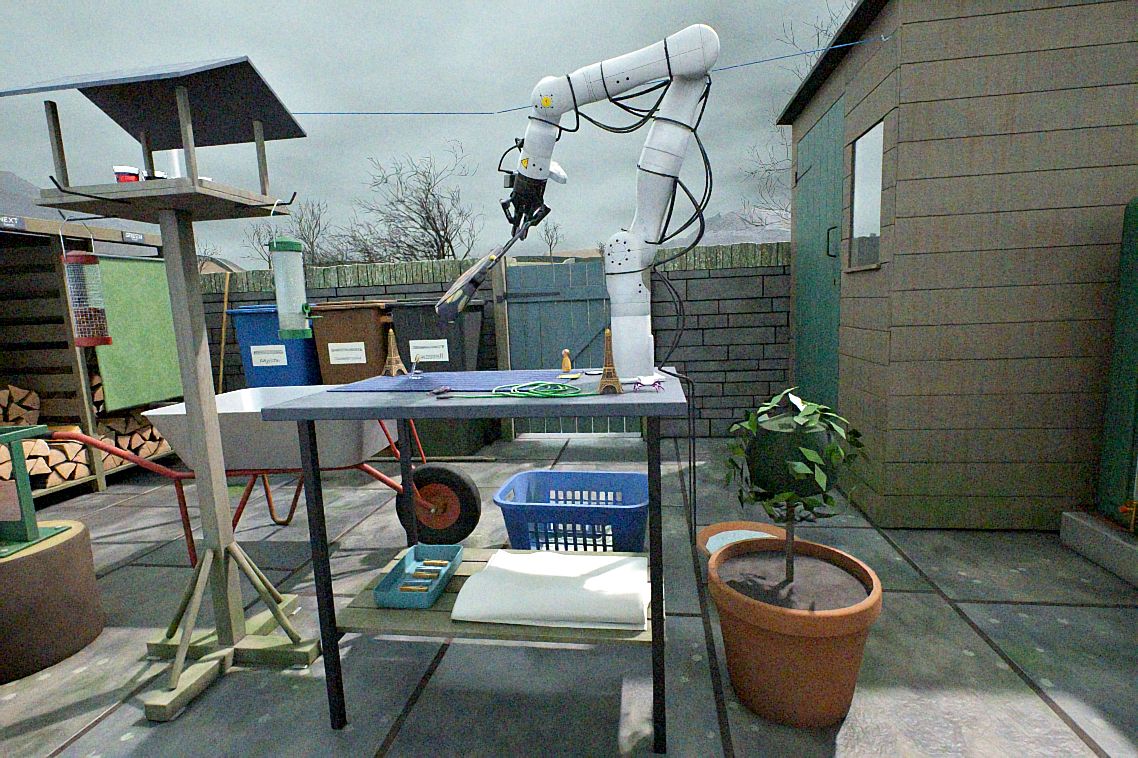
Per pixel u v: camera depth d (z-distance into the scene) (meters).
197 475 1.457
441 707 1.314
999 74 1.919
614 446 3.638
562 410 1.035
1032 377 2.040
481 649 1.531
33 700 1.398
